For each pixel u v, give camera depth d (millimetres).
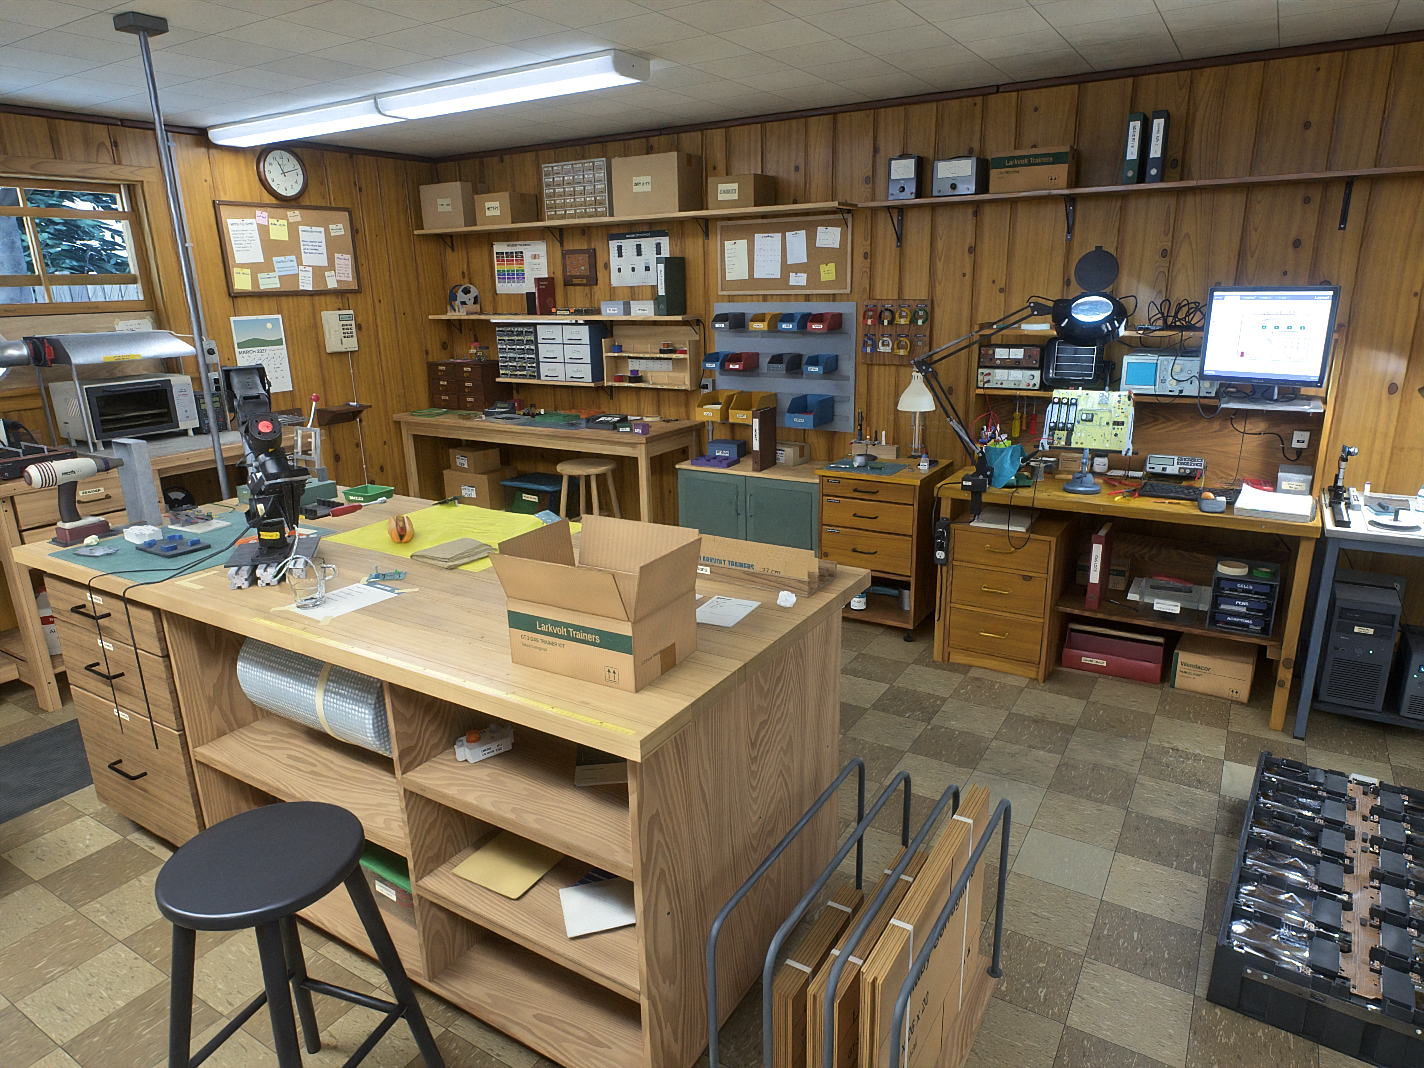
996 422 3844
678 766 1514
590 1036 1752
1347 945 1895
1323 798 2427
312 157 4757
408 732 1758
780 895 1961
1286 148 3238
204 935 2219
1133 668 3464
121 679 2293
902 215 4027
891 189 3925
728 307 4600
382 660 1612
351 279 5033
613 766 1763
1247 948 1914
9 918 2296
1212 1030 1875
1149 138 3453
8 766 3027
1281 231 3306
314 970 2097
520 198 4970
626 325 4969
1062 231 3696
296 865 1465
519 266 5285
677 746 1503
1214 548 3510
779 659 1801
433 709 1807
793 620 1754
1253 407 3011
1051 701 3320
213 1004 2005
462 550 2198
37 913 2312
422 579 2050
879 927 1685
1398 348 3210
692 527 4587
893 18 2685
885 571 3841
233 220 4432
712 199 4267
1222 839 2498
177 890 1408
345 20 2575
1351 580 3069
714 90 3658
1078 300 3046
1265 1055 1813
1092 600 3393
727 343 4656
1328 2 2626
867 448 4061
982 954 2098
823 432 4504
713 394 4694
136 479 2587
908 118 3912
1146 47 3112
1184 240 3475
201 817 2278
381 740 1910
